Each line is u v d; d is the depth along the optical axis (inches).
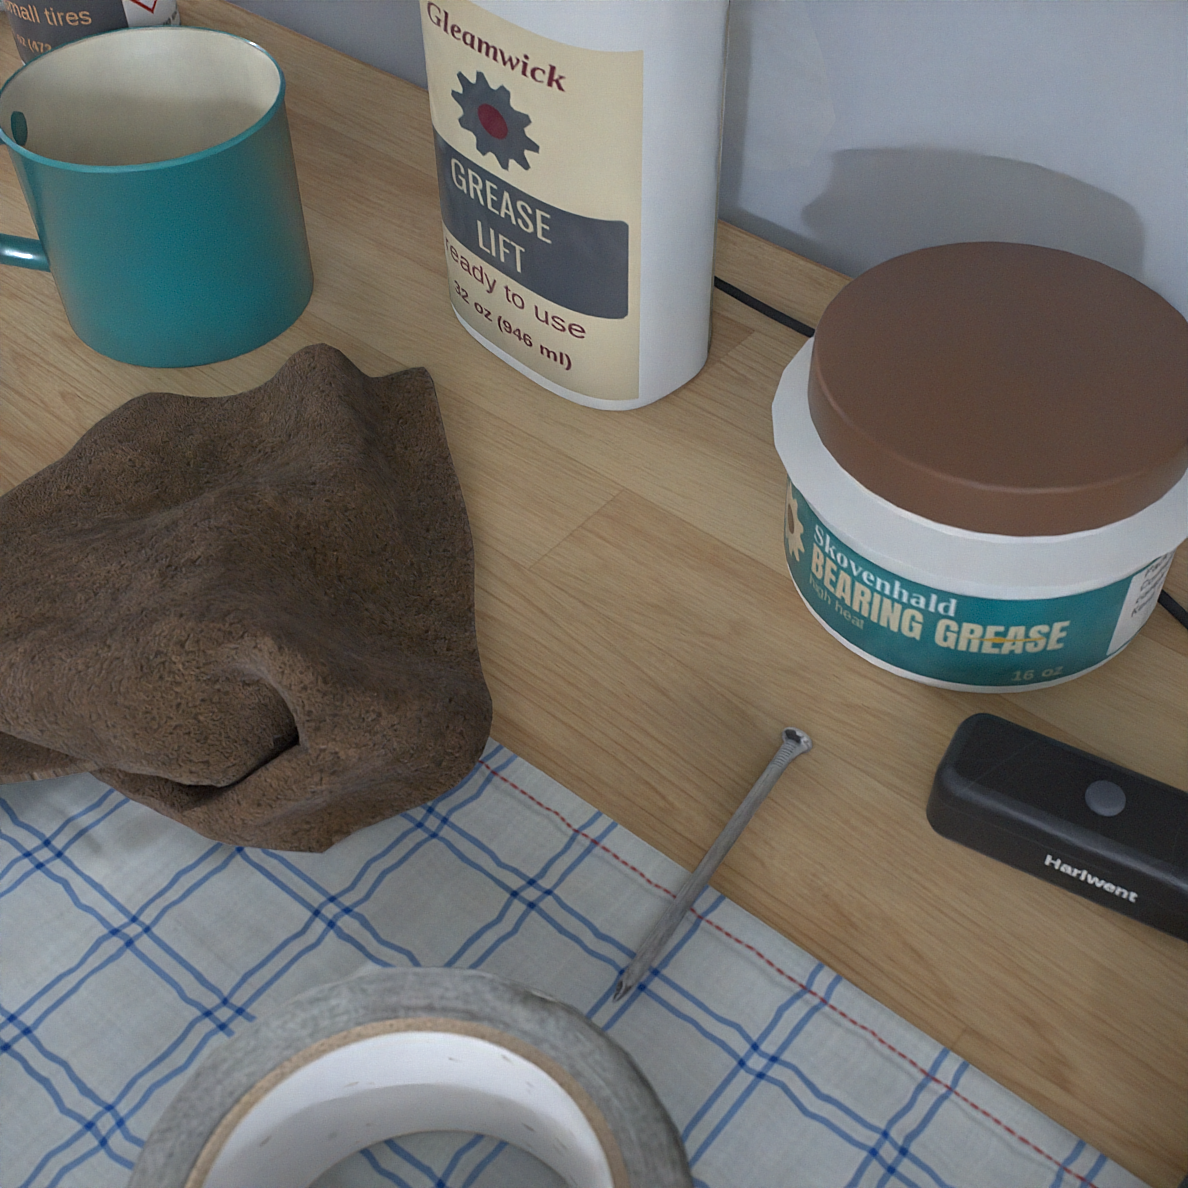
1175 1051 13.45
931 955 14.09
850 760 15.63
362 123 24.26
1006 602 14.85
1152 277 19.33
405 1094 12.25
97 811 15.11
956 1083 13.20
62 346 20.28
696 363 19.53
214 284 19.12
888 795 15.33
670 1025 13.54
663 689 16.27
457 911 14.33
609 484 18.48
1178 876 13.46
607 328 18.25
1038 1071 13.32
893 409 14.69
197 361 19.86
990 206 20.28
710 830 15.03
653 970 13.92
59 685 14.05
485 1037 11.43
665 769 15.54
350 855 14.77
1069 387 14.83
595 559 17.60
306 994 11.67
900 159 20.77
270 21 26.63
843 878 14.66
